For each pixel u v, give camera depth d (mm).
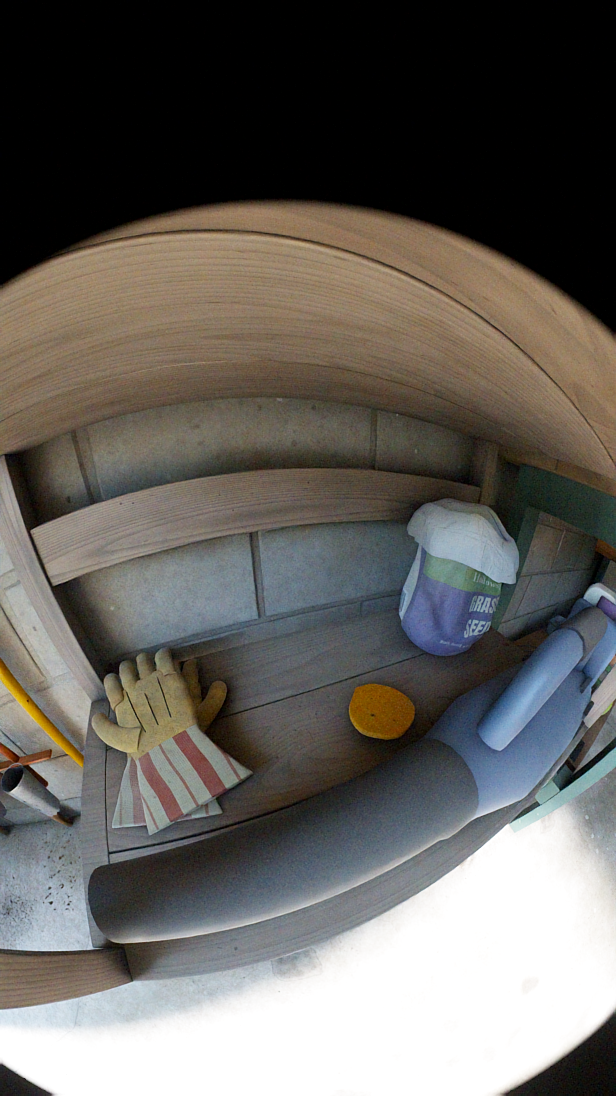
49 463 202
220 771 282
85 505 260
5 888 449
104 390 114
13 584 275
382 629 495
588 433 81
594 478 186
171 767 282
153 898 127
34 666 364
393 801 165
